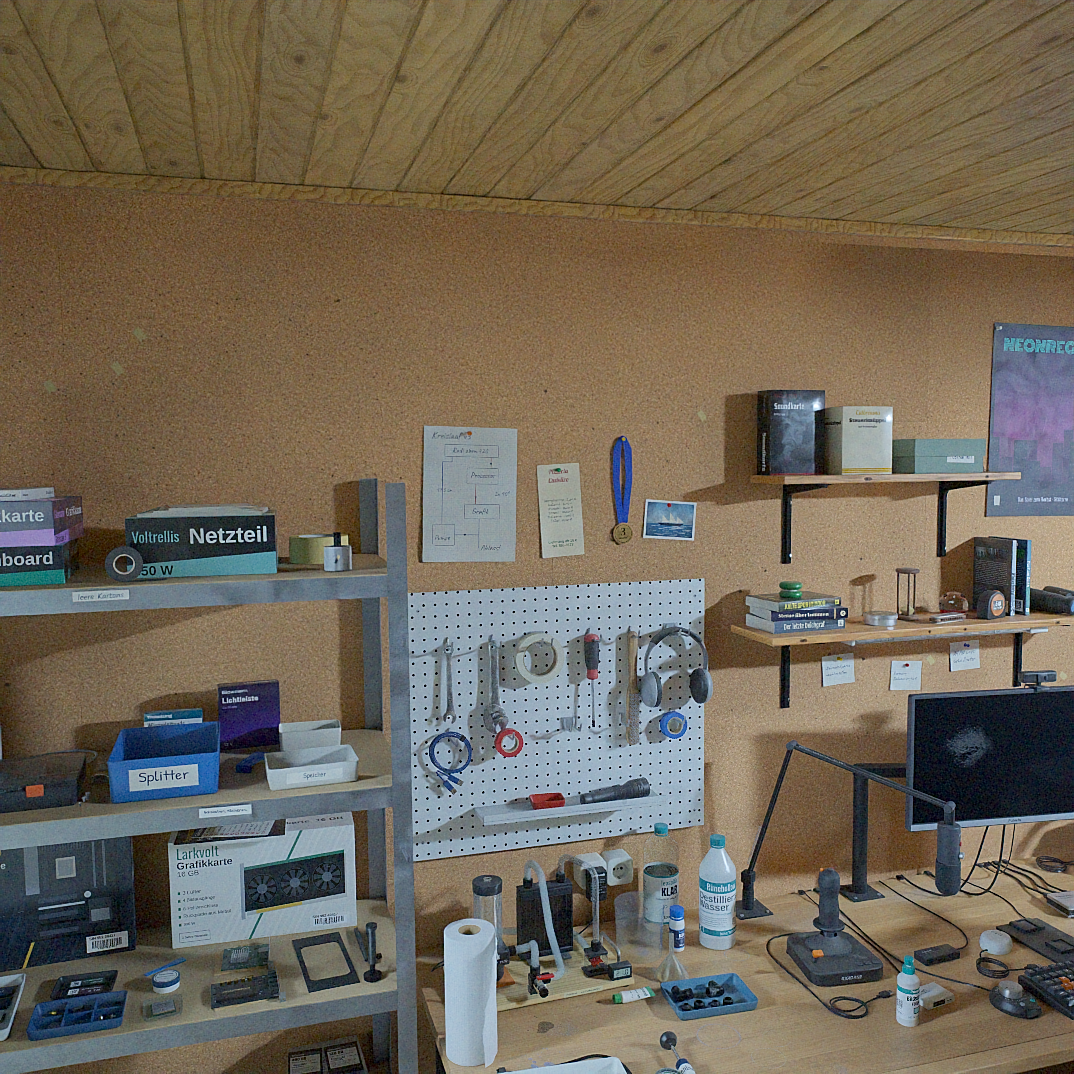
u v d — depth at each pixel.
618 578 2.338
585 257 2.256
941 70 1.476
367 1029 2.248
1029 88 1.545
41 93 1.521
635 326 2.303
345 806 1.774
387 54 1.388
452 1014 1.826
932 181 2.075
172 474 2.042
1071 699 2.365
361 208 2.108
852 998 2.024
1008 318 2.593
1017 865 2.679
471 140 1.770
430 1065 2.297
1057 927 2.329
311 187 2.049
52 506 1.653
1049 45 1.380
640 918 2.396
